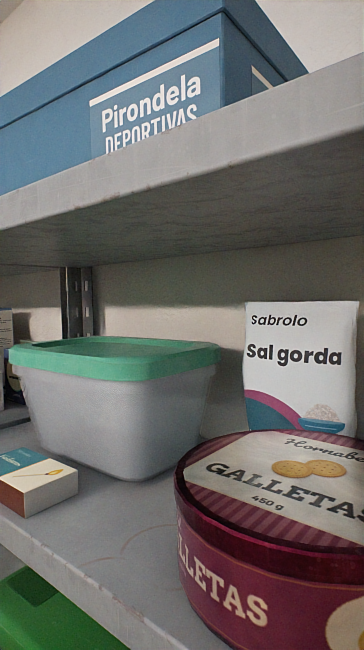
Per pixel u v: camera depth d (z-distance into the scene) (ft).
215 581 0.765
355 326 1.282
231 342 1.840
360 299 1.462
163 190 0.756
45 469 1.383
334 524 0.735
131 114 1.010
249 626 0.717
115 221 1.043
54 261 2.041
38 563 1.104
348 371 1.270
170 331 2.083
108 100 1.057
